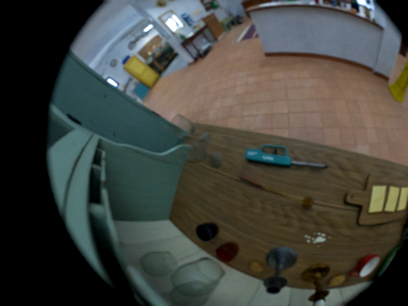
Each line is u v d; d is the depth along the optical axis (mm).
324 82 1261
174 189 451
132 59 2908
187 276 159
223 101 1833
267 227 285
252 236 291
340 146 969
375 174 182
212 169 424
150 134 527
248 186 353
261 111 1494
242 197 347
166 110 2604
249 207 328
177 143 699
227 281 183
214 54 2737
